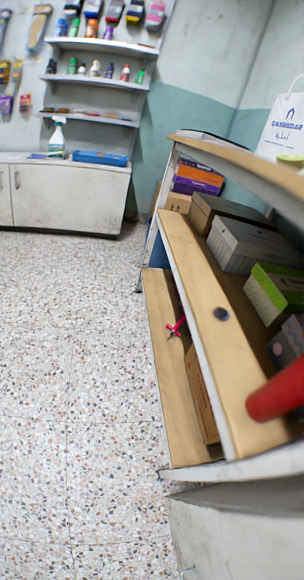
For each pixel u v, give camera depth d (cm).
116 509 40.2
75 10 49.5
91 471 47.4
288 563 7.5
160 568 27.1
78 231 138.0
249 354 36.5
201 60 91.6
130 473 49.9
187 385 61.3
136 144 131.7
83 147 124.6
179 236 65.9
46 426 53.7
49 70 73.2
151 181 153.6
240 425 25.8
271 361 36.4
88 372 72.8
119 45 69.3
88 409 62.5
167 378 61.7
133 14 58.1
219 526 19.2
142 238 158.9
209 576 15.1
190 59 90.9
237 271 57.1
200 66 94.9
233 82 103.6
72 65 78.5
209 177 126.2
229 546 15.4
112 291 108.3
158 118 120.3
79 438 54.3
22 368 65.3
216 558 16.2
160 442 59.9
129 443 57.4
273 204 22.4
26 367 66.2
